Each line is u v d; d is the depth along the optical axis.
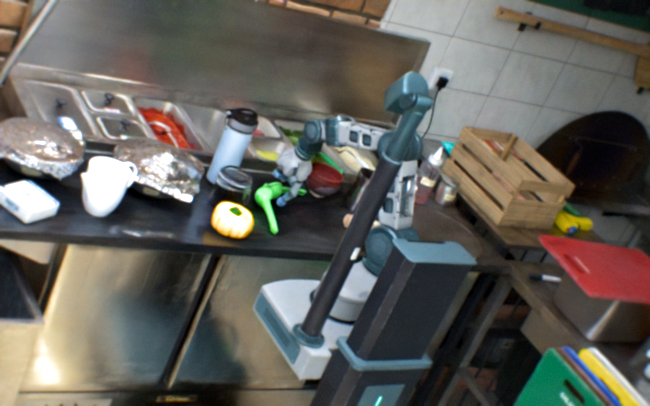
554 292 3.585
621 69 4.558
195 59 3.562
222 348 3.247
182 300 3.066
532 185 3.740
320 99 3.884
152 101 3.533
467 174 4.061
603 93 4.593
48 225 2.726
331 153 3.742
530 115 4.469
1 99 3.315
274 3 3.621
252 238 3.079
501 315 4.015
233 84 3.681
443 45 4.048
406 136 2.454
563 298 3.461
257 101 3.762
